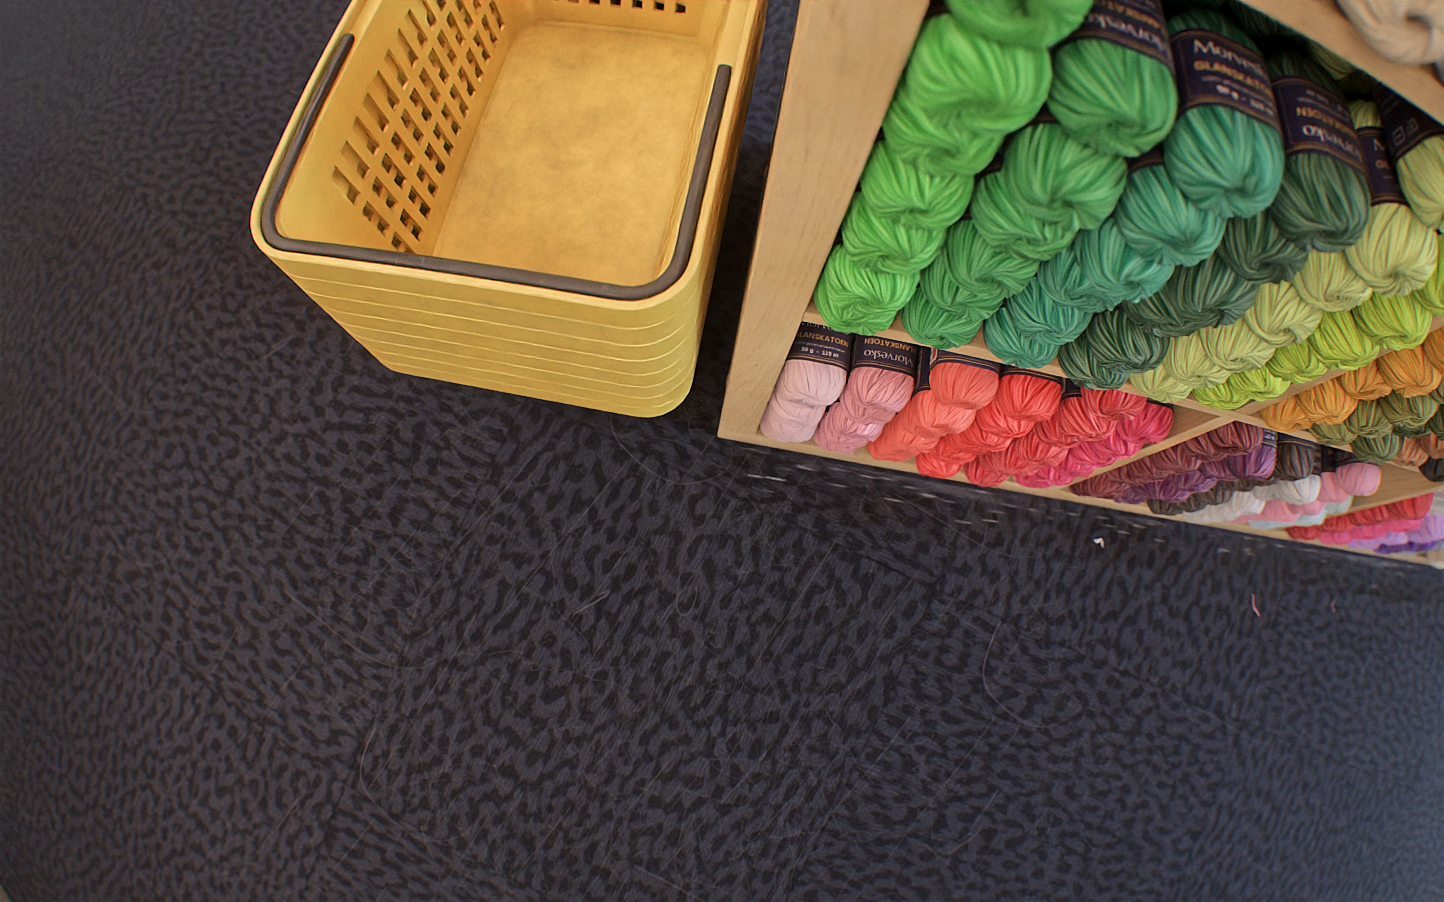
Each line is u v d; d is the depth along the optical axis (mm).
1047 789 807
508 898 748
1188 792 809
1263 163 239
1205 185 259
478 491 851
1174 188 284
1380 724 835
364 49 493
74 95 955
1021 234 342
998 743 818
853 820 791
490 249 680
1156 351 423
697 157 462
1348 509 698
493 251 680
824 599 847
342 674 794
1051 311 424
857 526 867
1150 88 240
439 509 844
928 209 339
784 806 792
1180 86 255
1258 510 726
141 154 930
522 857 761
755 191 953
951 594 855
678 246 447
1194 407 519
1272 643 858
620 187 700
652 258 686
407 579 824
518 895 749
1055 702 831
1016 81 239
